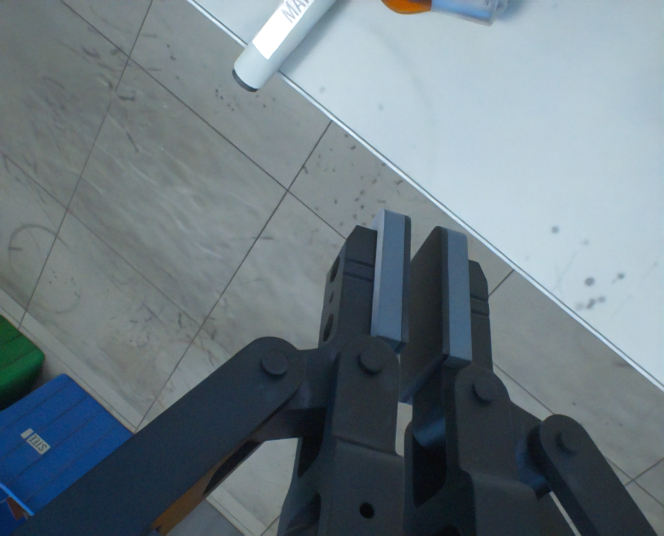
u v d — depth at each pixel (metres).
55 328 1.741
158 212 1.463
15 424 1.615
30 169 1.572
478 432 0.131
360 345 0.133
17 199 1.625
